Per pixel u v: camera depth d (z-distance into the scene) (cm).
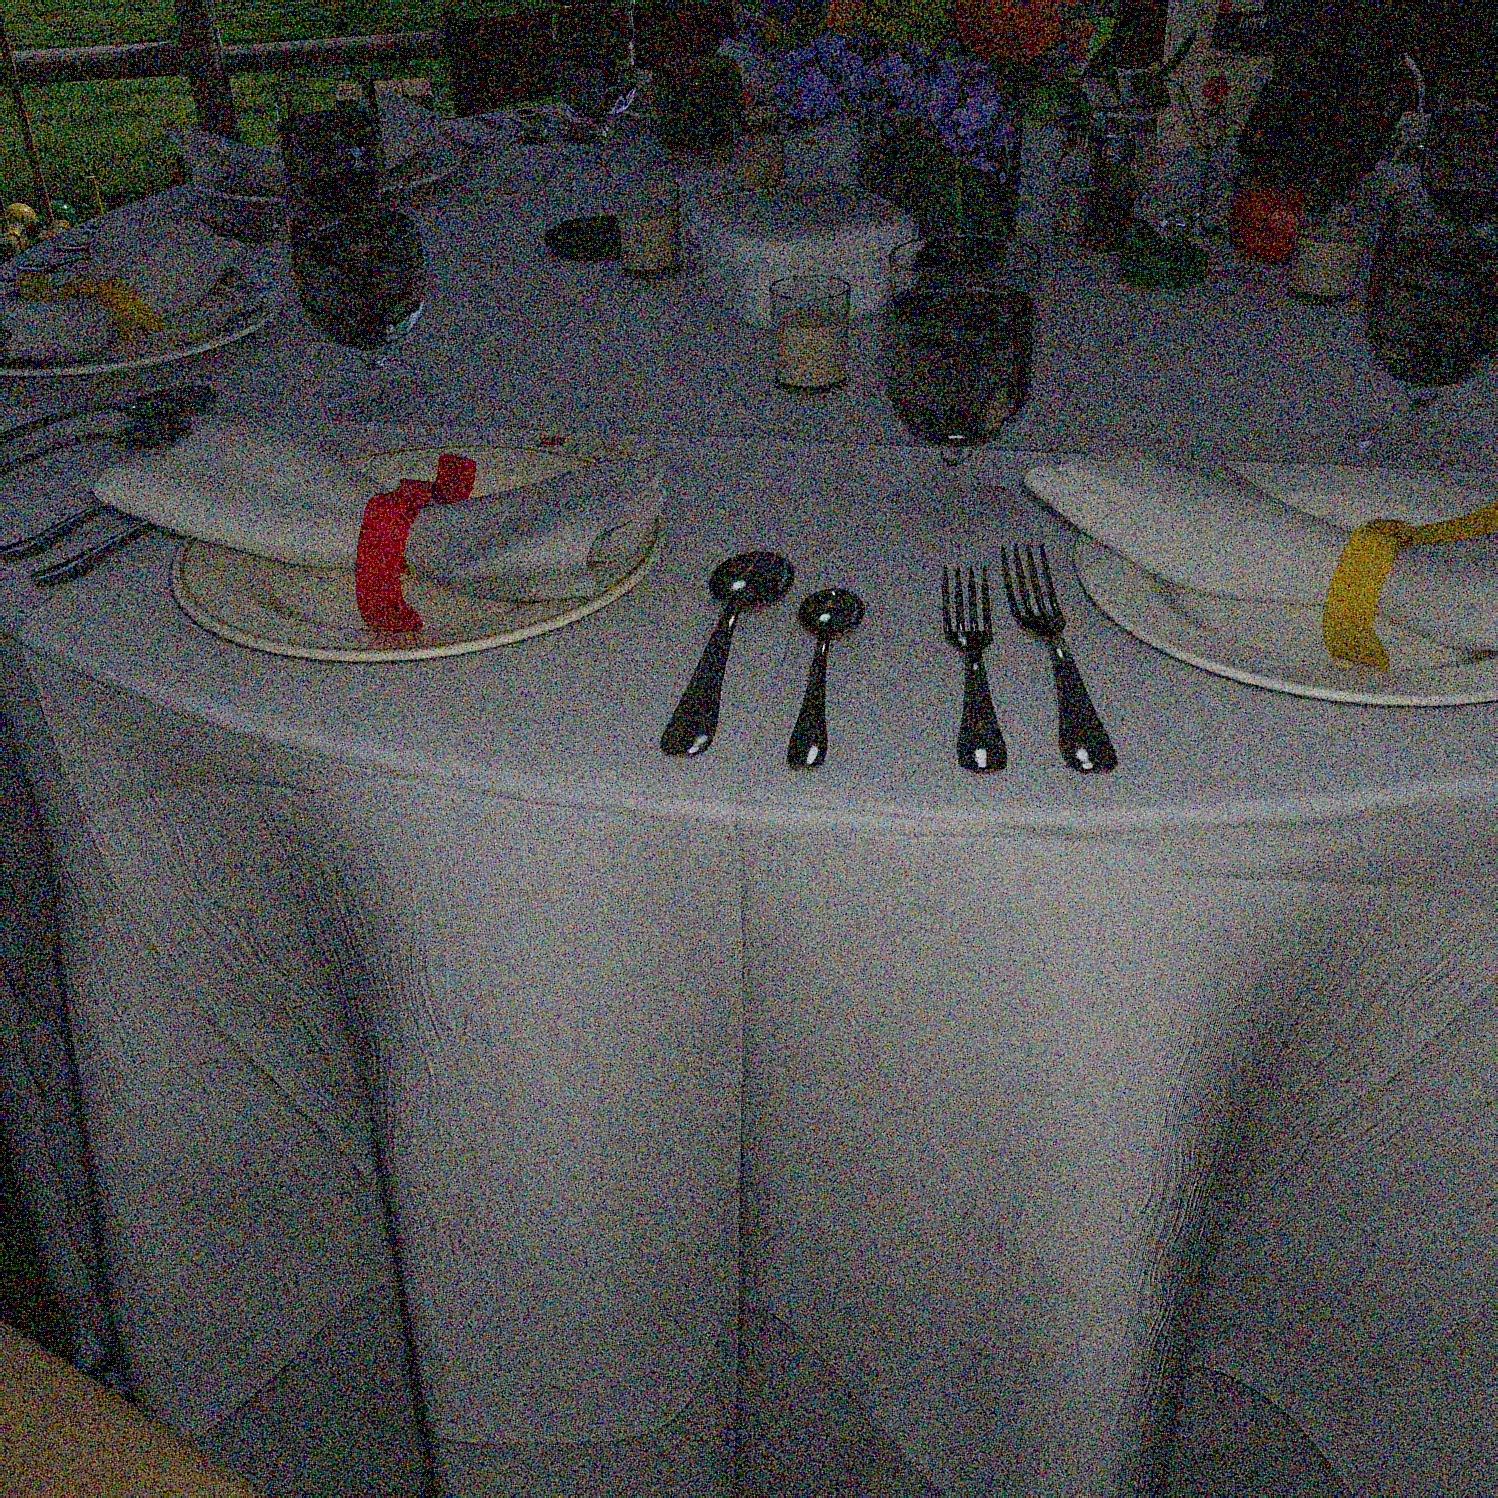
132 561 86.4
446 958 72.4
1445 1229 82.1
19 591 83.7
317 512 82.0
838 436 98.6
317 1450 107.6
